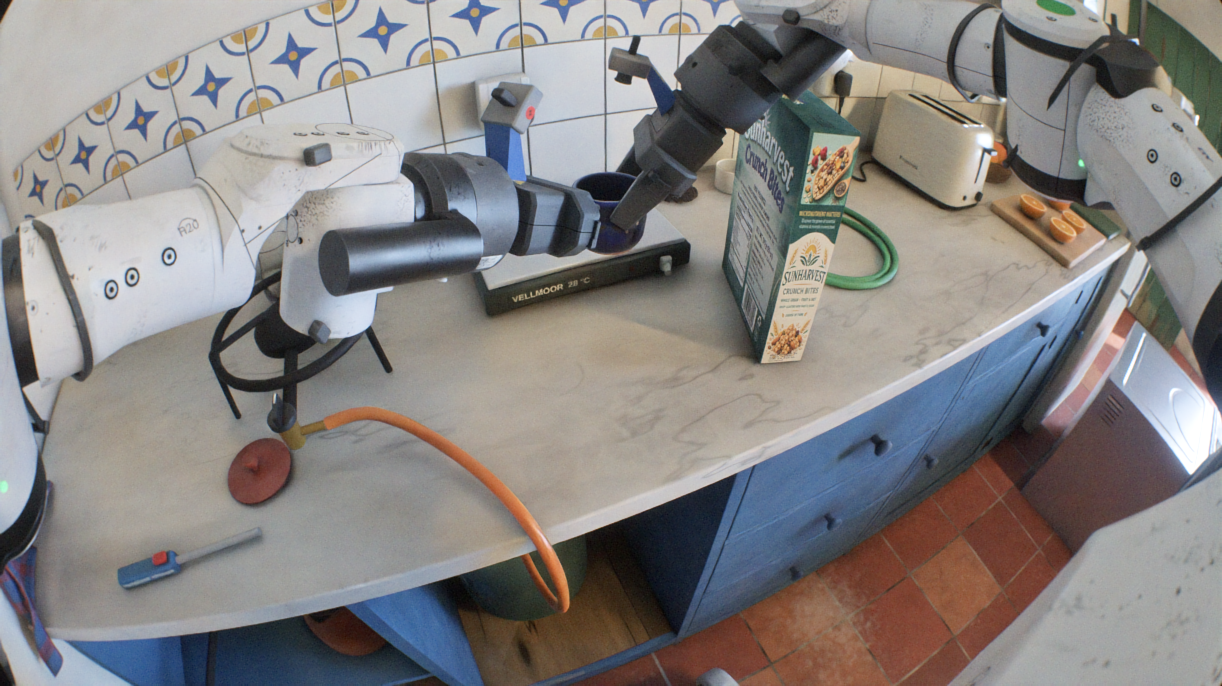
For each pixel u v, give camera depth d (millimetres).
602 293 740
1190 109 718
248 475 489
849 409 597
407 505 496
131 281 148
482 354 653
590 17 751
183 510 456
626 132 922
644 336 678
